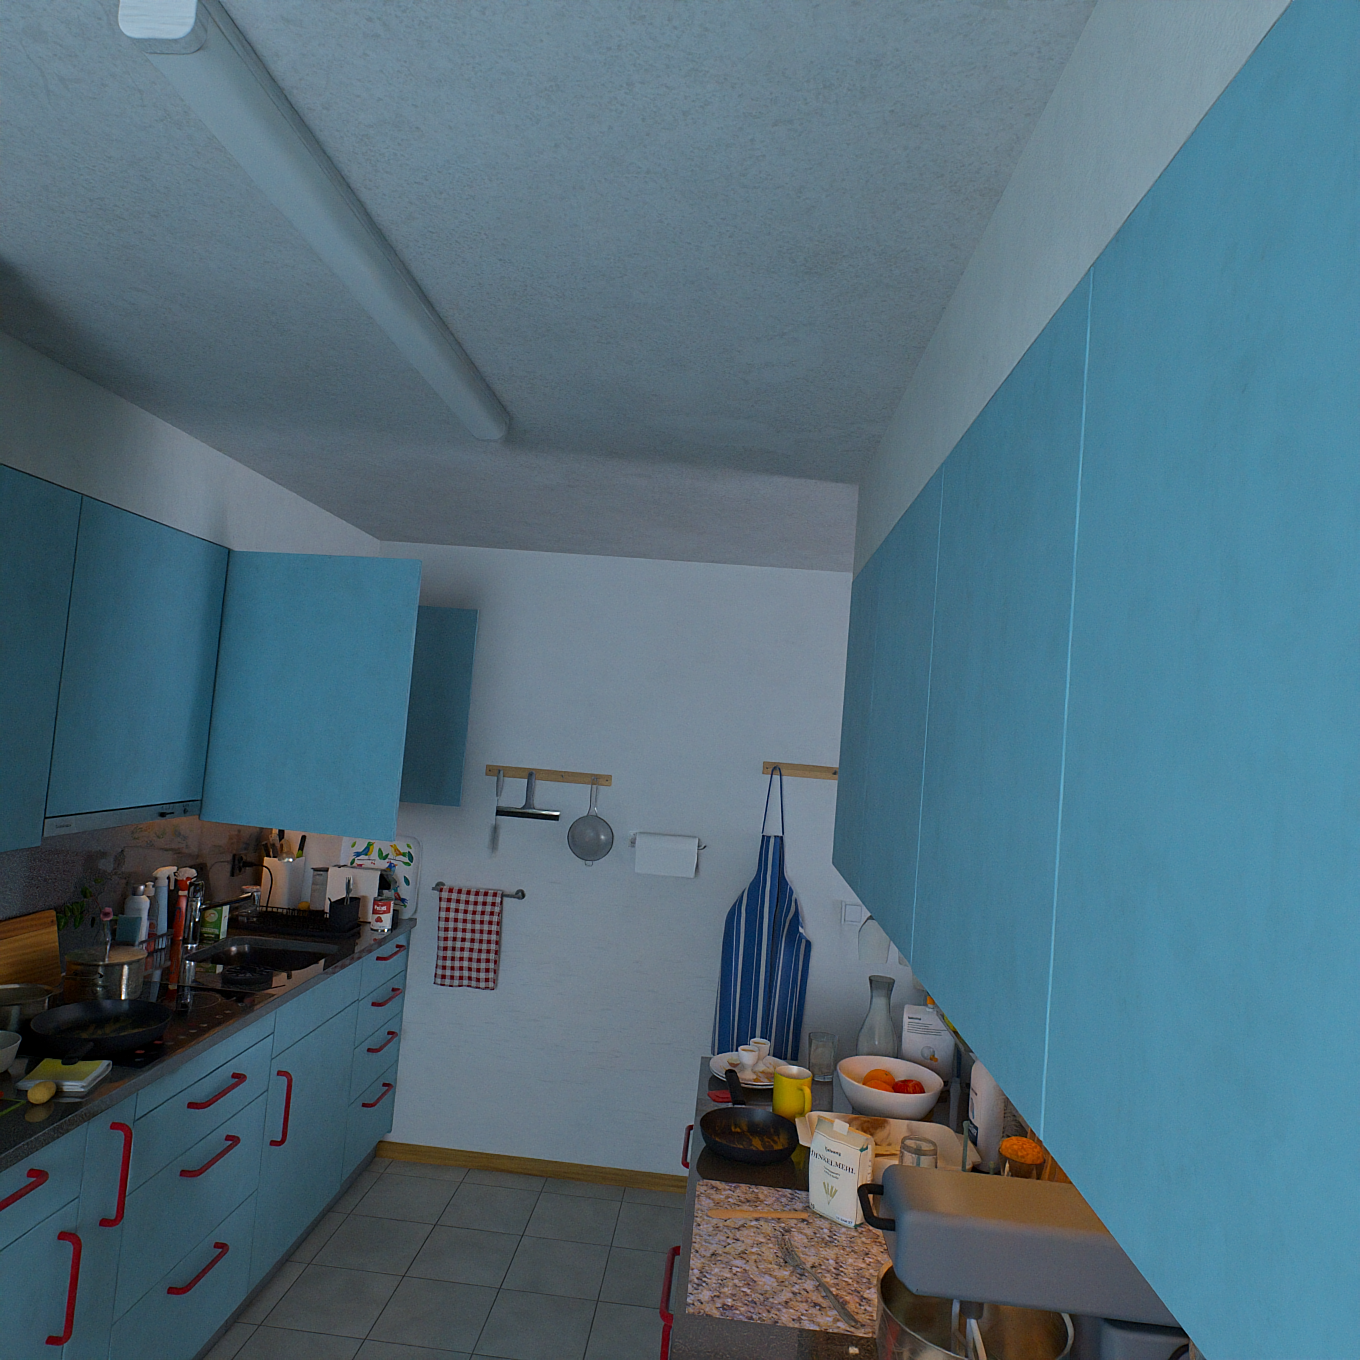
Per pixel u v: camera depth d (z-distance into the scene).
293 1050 2.693
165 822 2.991
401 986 3.577
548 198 1.197
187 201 1.276
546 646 3.669
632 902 3.586
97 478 2.105
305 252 1.393
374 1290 2.765
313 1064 2.837
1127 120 0.724
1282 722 0.455
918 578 1.450
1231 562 0.515
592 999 3.574
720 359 1.664
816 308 1.439
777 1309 1.324
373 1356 2.483
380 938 3.271
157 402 2.180
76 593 2.066
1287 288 0.480
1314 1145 0.407
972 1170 1.821
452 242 1.328
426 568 3.722
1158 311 0.637
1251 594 0.492
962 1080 2.191
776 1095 1.989
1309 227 0.465
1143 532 0.633
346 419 2.191
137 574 2.268
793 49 0.904
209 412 2.224
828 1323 1.302
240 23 0.930
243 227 1.334
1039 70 0.905
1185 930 0.534
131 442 2.210
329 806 2.559
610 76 0.963
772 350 1.607
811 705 3.582
